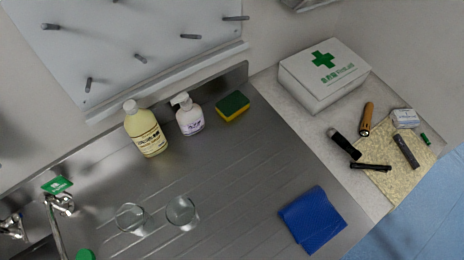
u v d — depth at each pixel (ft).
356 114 2.574
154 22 1.566
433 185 5.067
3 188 1.749
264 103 2.624
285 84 2.671
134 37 1.561
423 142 2.410
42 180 1.941
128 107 1.720
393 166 2.255
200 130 2.438
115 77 1.709
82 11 1.210
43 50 1.218
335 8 2.736
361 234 1.956
